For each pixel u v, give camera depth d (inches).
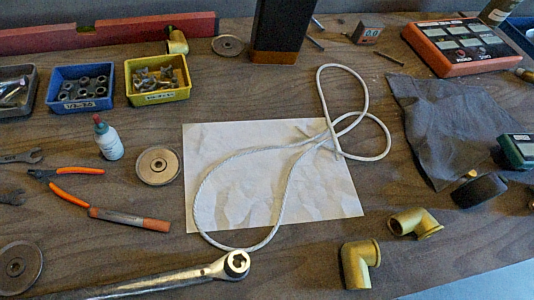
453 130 22.29
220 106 22.41
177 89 21.07
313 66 25.51
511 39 33.22
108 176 18.74
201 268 15.32
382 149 21.02
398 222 17.73
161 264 15.99
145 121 21.28
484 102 24.10
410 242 17.29
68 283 15.13
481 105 23.92
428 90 24.31
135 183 18.58
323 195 18.75
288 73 24.82
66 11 25.54
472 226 18.01
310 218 17.85
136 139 20.40
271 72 24.77
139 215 17.46
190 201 18.09
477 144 21.69
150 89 21.49
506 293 47.41
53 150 19.56
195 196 18.03
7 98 20.79
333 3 29.98
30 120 20.83
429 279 16.11
